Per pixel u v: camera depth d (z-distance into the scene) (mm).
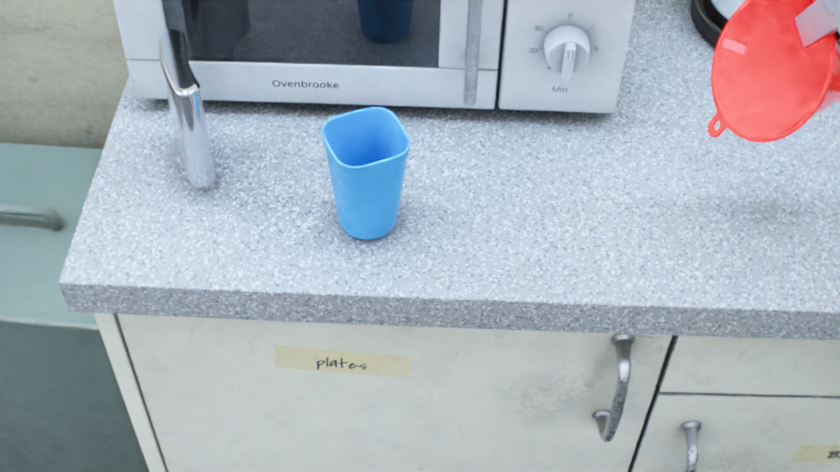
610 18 914
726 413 1048
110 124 1582
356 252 897
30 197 1460
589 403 1042
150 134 993
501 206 935
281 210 929
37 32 1456
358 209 867
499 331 960
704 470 1132
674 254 899
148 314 897
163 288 870
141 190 943
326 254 895
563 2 904
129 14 930
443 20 924
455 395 1040
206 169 908
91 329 1314
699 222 925
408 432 1094
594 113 1020
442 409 1059
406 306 874
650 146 990
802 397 1024
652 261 894
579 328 887
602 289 873
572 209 933
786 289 874
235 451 1138
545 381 1016
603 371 1001
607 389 1023
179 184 949
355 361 1001
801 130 1009
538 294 868
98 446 1573
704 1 1125
